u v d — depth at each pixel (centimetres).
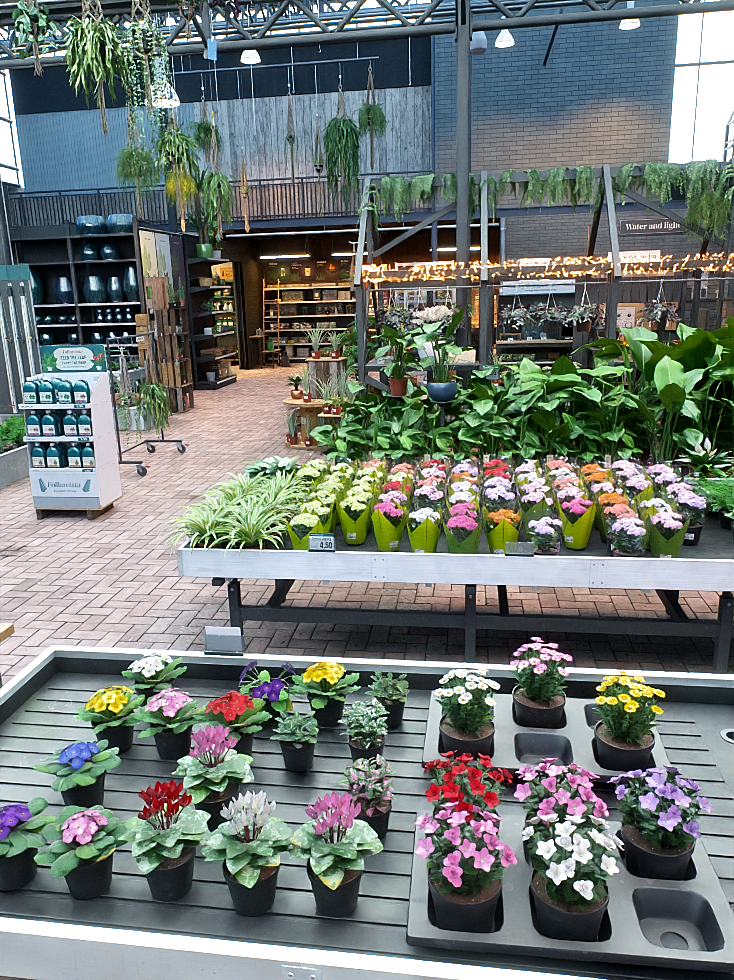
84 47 625.4
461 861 126.9
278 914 137.6
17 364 999.2
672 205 1501.8
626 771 166.9
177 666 222.6
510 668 206.8
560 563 312.5
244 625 425.8
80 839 138.5
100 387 627.4
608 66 1455.6
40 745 191.3
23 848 139.6
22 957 127.3
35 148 1725.9
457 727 174.2
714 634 335.3
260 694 191.4
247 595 467.8
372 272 832.4
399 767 178.0
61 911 139.3
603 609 431.9
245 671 202.4
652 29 1429.1
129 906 140.0
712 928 127.0
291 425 895.9
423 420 682.7
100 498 629.1
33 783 176.4
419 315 857.3
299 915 137.0
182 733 181.4
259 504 365.0
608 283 820.5
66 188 1739.2
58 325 1272.8
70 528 615.0
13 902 141.8
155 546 564.3
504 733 180.7
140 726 198.3
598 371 575.6
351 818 132.2
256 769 179.6
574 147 1500.7
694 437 528.0
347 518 359.2
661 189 854.2
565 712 188.7
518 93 1490.5
